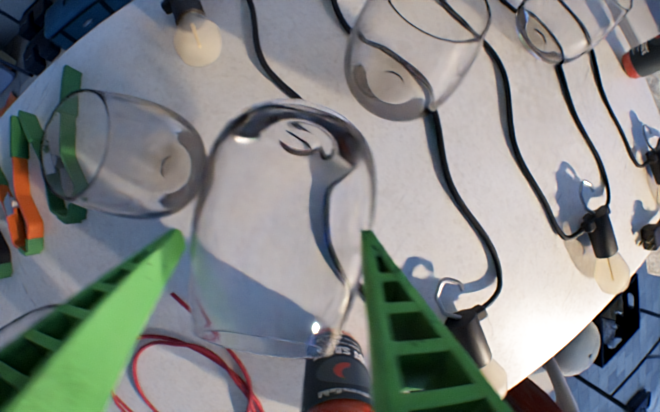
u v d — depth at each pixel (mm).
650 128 230
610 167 224
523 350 214
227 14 215
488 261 216
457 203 213
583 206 207
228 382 206
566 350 428
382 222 214
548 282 217
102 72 210
